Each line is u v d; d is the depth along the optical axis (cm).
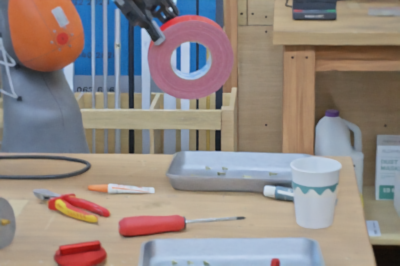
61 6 218.8
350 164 193.7
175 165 187.8
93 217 166.1
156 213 170.4
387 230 328.4
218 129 327.4
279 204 173.7
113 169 192.8
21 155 199.4
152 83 361.6
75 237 160.8
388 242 321.8
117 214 170.2
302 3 317.4
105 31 346.4
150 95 347.7
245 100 367.3
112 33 359.6
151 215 161.5
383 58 306.0
